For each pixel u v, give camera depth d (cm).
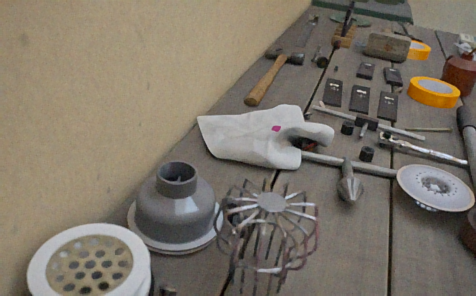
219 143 63.4
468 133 75.5
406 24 159.3
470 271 48.5
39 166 37.5
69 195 43.4
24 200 36.7
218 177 59.8
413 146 70.8
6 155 33.1
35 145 36.2
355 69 107.5
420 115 86.7
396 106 87.6
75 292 33.8
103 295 33.9
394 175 63.4
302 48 118.5
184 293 41.8
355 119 78.0
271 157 61.0
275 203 38.6
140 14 47.4
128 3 44.3
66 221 44.1
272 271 38.9
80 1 36.8
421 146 74.7
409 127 81.0
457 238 53.5
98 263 36.8
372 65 108.1
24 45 31.8
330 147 70.6
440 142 76.9
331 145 71.2
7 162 33.4
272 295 42.7
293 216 54.0
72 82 38.9
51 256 36.8
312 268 46.5
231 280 43.0
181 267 44.7
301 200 57.1
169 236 45.3
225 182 58.9
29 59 32.8
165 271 44.0
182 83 65.1
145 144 58.1
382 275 46.6
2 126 31.9
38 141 36.5
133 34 47.1
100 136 46.2
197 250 46.6
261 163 61.4
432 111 89.3
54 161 39.4
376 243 51.1
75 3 36.2
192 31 63.3
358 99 88.5
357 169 64.2
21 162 35.0
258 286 43.5
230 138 63.7
